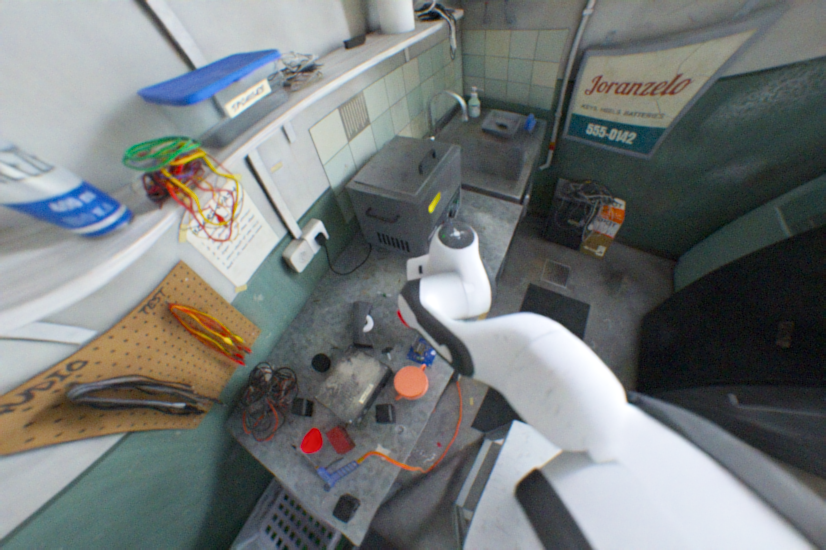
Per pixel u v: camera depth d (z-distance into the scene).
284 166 0.782
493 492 0.675
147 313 0.521
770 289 0.922
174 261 0.562
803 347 0.810
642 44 1.085
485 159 1.600
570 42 1.214
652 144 1.309
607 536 0.189
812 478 1.181
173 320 0.580
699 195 1.446
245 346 0.835
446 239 0.518
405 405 0.824
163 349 0.573
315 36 0.670
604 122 1.353
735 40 1.011
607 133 1.389
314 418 0.827
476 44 1.424
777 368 0.833
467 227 0.533
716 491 0.193
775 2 0.999
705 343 1.040
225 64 0.444
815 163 1.232
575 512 0.201
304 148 0.823
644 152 1.357
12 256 0.333
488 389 1.577
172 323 0.579
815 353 0.790
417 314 0.473
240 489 0.997
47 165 0.299
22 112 0.365
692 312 1.160
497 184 1.605
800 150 1.212
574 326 1.697
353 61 0.621
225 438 0.849
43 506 0.530
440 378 0.859
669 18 1.061
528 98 1.548
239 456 0.937
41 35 0.365
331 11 0.680
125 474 0.610
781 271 0.921
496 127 1.577
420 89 1.268
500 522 0.631
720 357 0.968
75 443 0.518
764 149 1.233
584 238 1.925
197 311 0.612
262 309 0.887
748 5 1.008
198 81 0.395
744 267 1.021
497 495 0.669
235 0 0.497
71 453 0.521
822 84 1.088
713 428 0.217
